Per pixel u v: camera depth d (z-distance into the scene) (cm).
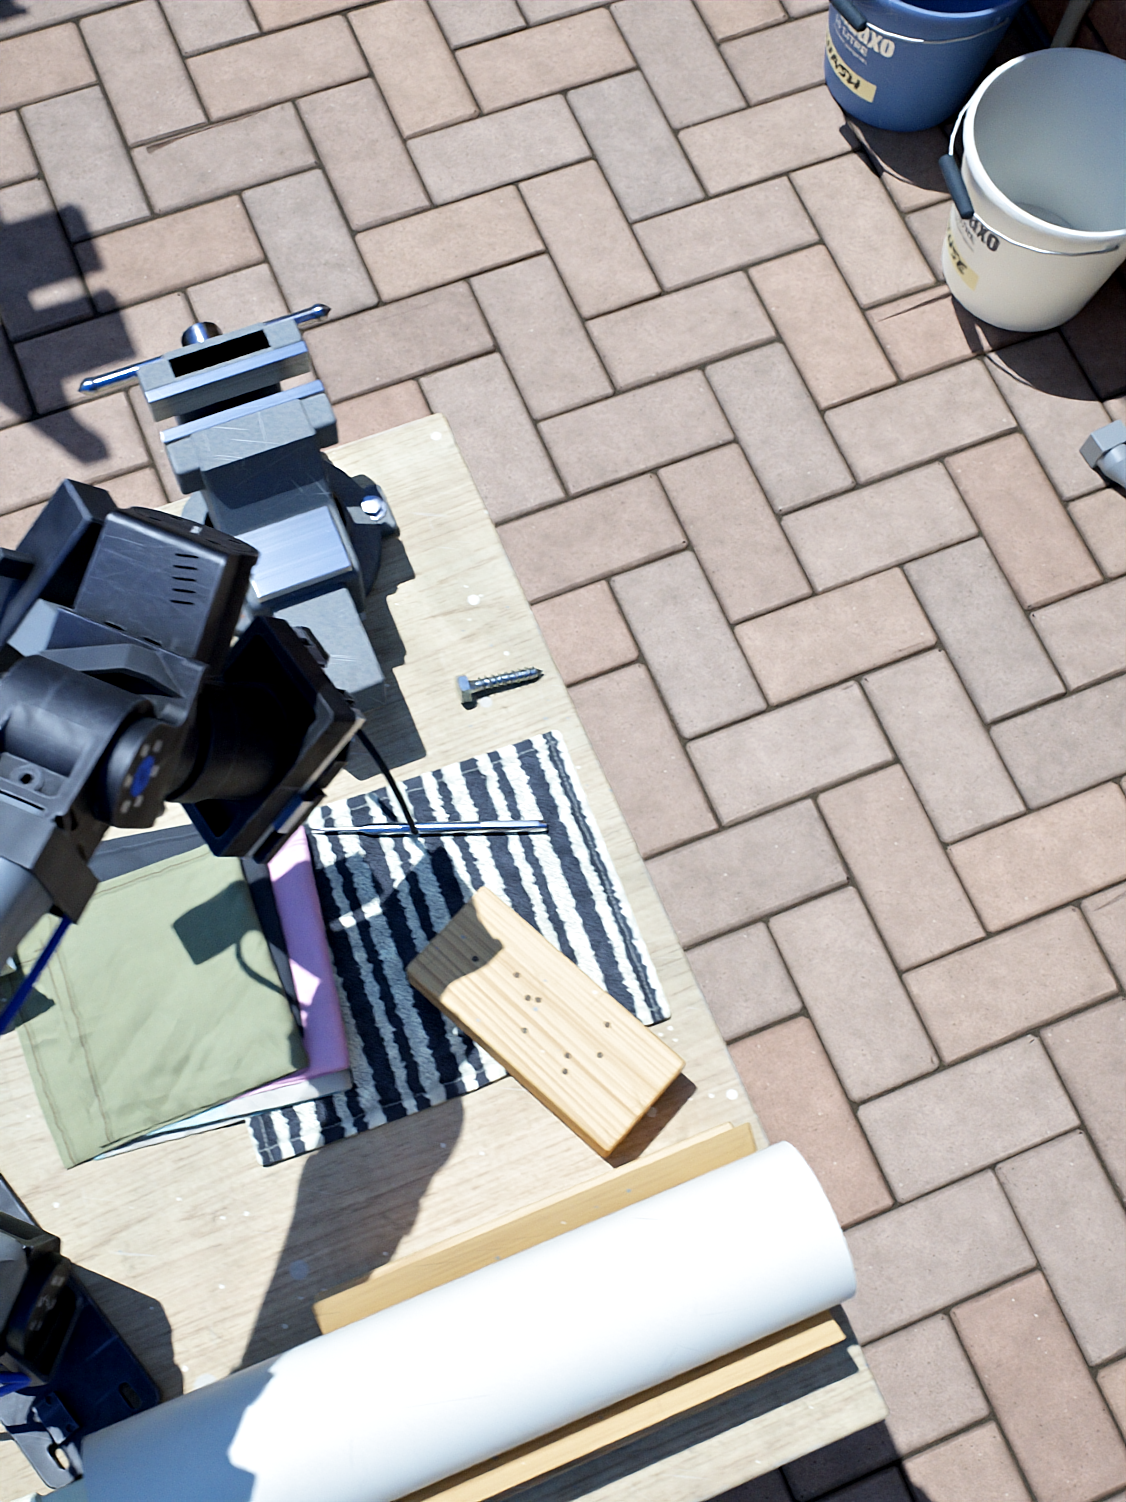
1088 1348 185.8
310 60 238.0
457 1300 91.3
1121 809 206.2
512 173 233.1
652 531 216.1
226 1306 100.4
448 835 109.9
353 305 225.3
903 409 223.3
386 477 118.7
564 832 110.3
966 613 214.0
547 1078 101.6
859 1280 187.1
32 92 234.7
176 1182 102.6
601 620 211.9
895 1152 191.9
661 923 109.0
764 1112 192.8
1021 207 233.5
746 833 203.5
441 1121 104.4
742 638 211.8
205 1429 88.0
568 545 215.1
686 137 236.0
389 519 116.3
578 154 234.6
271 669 86.1
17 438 217.1
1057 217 233.2
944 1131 192.9
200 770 79.3
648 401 222.2
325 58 238.2
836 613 213.4
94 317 223.7
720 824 204.2
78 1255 101.1
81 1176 102.6
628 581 213.7
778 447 220.7
